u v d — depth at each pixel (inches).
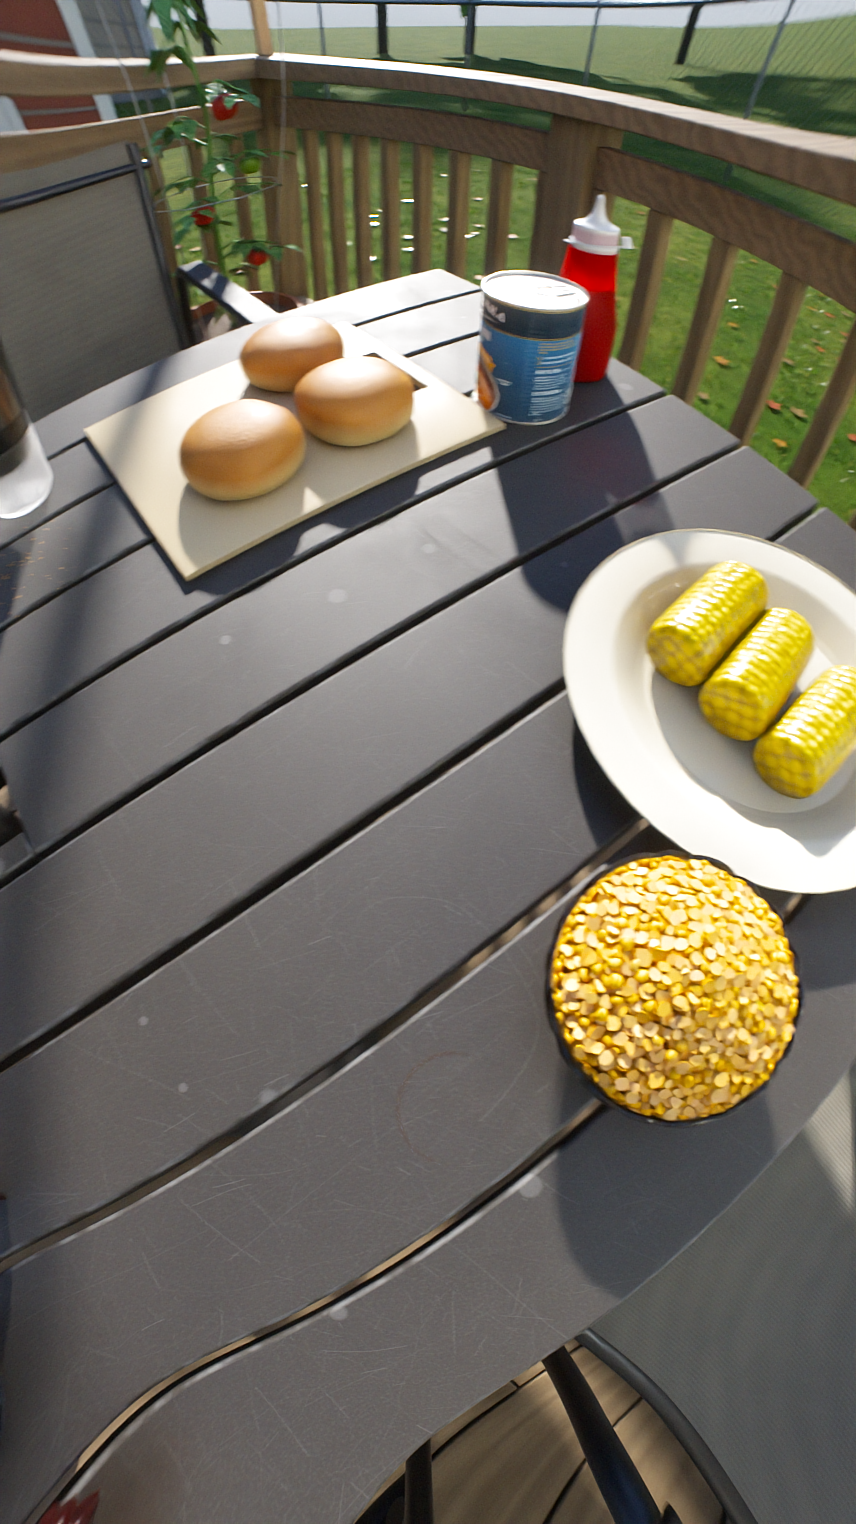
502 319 17.53
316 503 18.13
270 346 19.77
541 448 20.04
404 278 27.00
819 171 19.12
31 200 28.34
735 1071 9.30
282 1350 8.63
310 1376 8.36
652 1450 24.55
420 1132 10.91
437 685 15.50
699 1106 9.23
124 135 40.92
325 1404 8.07
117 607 16.68
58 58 37.09
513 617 16.53
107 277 35.73
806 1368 15.93
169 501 18.28
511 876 13.28
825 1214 18.56
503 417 20.61
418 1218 10.13
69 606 16.73
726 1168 10.37
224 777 14.28
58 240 31.35
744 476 19.86
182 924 12.69
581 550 17.76
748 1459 14.74
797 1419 15.32
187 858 13.37
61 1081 11.01
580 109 25.00
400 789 14.23
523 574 17.26
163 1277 9.22
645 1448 24.59
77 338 37.82
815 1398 15.60
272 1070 11.39
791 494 19.58
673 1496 23.86
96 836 13.55
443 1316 9.14
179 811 13.87
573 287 17.99
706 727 14.84
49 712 15.07
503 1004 12.05
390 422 18.83
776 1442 15.01
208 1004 11.94
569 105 25.26
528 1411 25.63
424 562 17.42
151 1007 11.86
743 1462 14.70
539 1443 24.75
